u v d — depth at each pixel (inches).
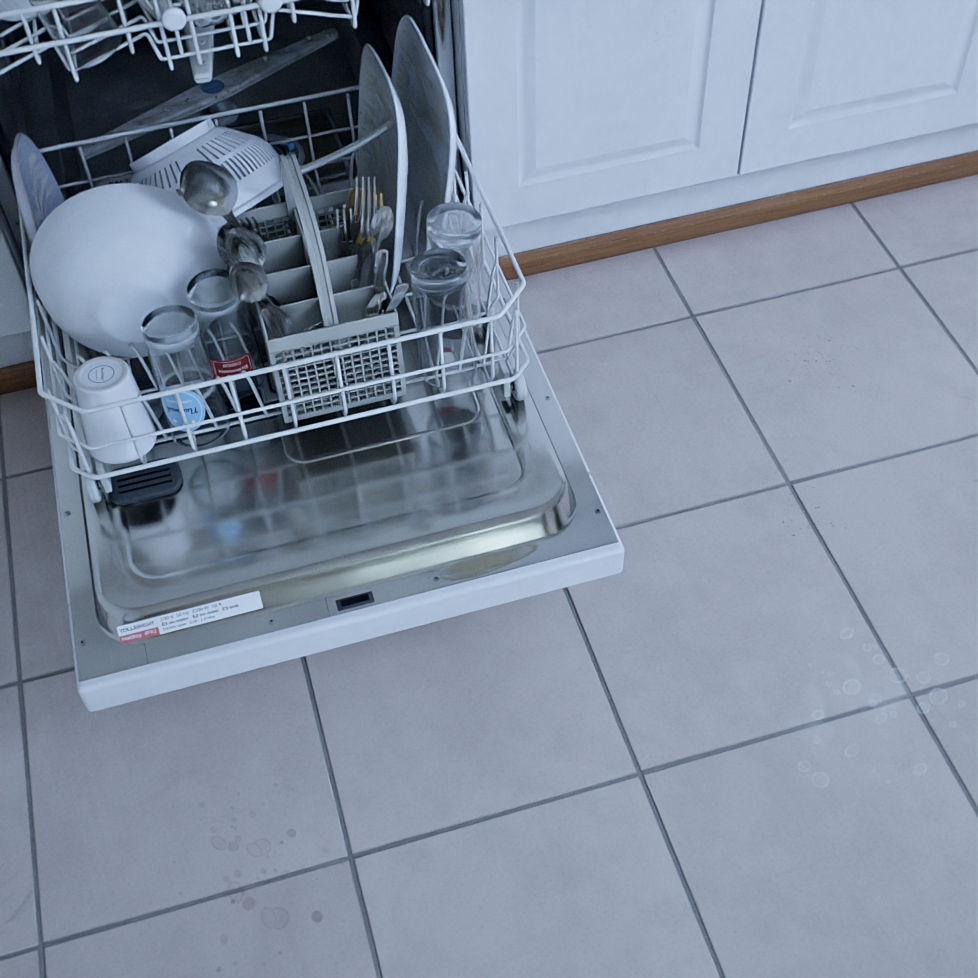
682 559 65.76
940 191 82.91
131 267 54.40
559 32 64.28
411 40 61.26
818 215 81.93
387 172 61.34
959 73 73.85
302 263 58.80
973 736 59.05
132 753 60.09
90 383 53.38
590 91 67.48
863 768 58.26
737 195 79.85
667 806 57.48
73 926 55.08
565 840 56.67
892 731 59.35
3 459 71.76
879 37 70.16
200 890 55.87
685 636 62.92
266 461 58.34
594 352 75.12
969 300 76.65
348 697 61.51
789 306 76.90
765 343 75.06
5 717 61.55
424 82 60.94
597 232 78.89
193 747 60.17
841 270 78.67
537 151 69.45
